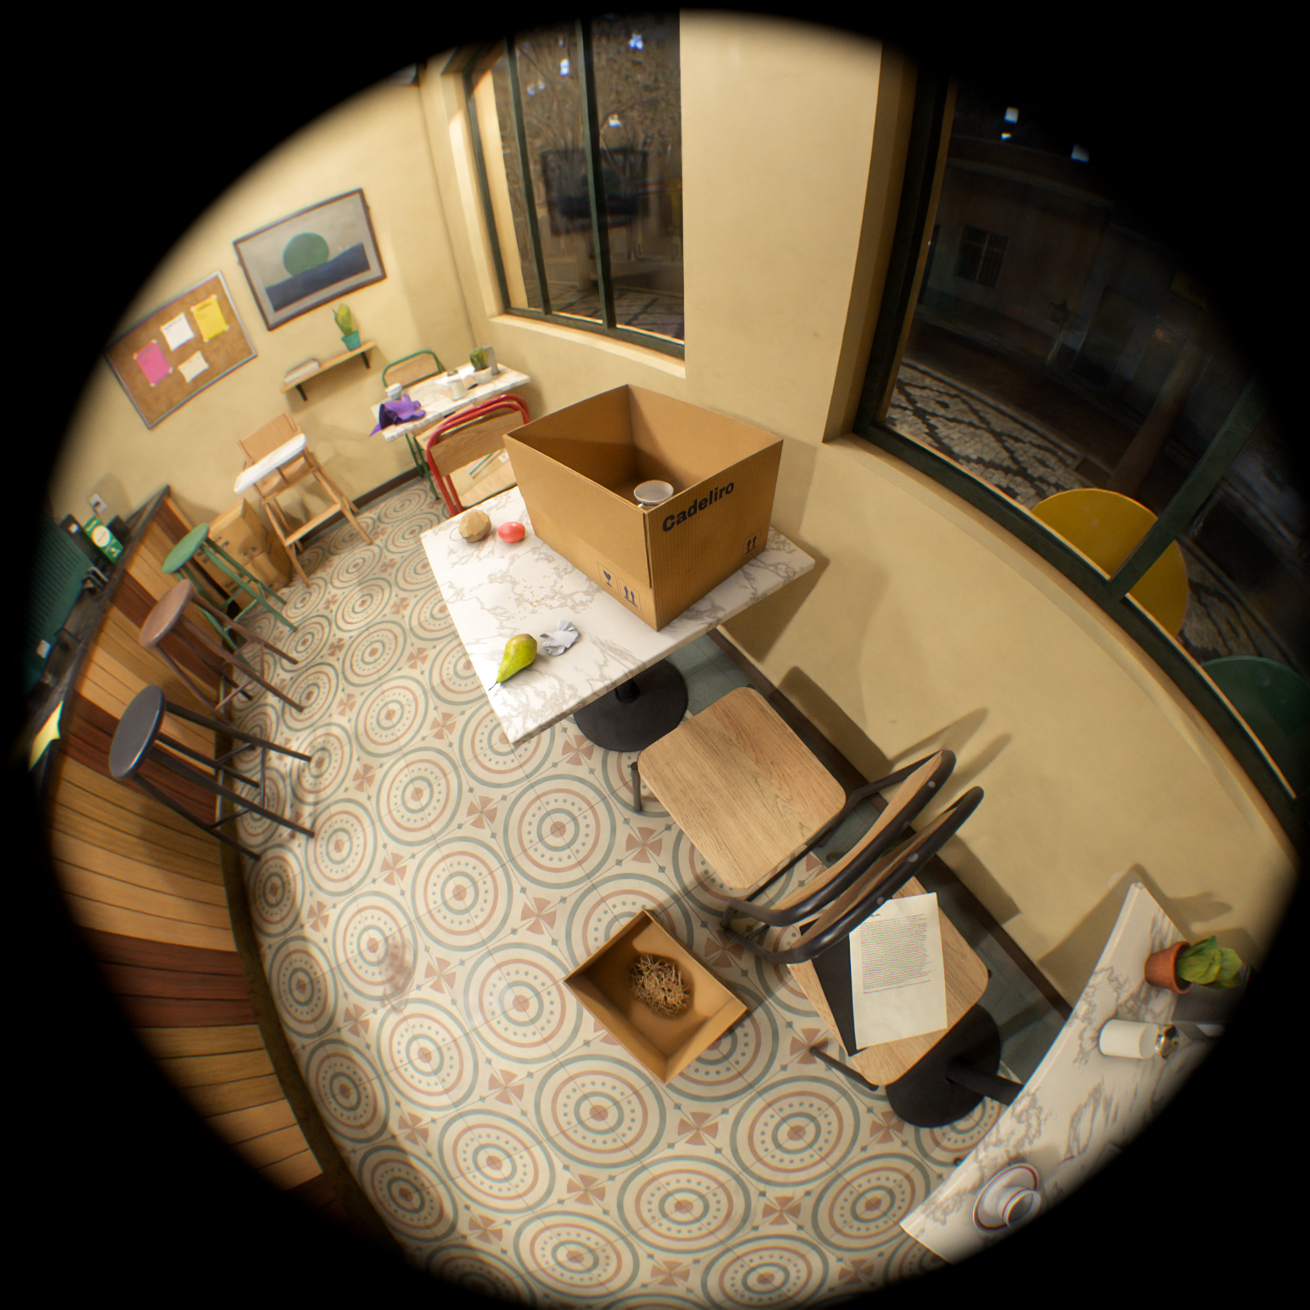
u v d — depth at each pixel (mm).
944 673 796
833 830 1059
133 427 942
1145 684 429
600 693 704
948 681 796
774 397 773
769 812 850
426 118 856
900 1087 764
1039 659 582
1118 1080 259
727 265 629
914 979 634
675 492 966
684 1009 964
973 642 696
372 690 1561
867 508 754
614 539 641
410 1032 872
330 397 1766
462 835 1246
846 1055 858
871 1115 738
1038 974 846
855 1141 696
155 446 1111
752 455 624
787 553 867
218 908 849
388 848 1204
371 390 1916
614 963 1039
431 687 1566
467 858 1204
